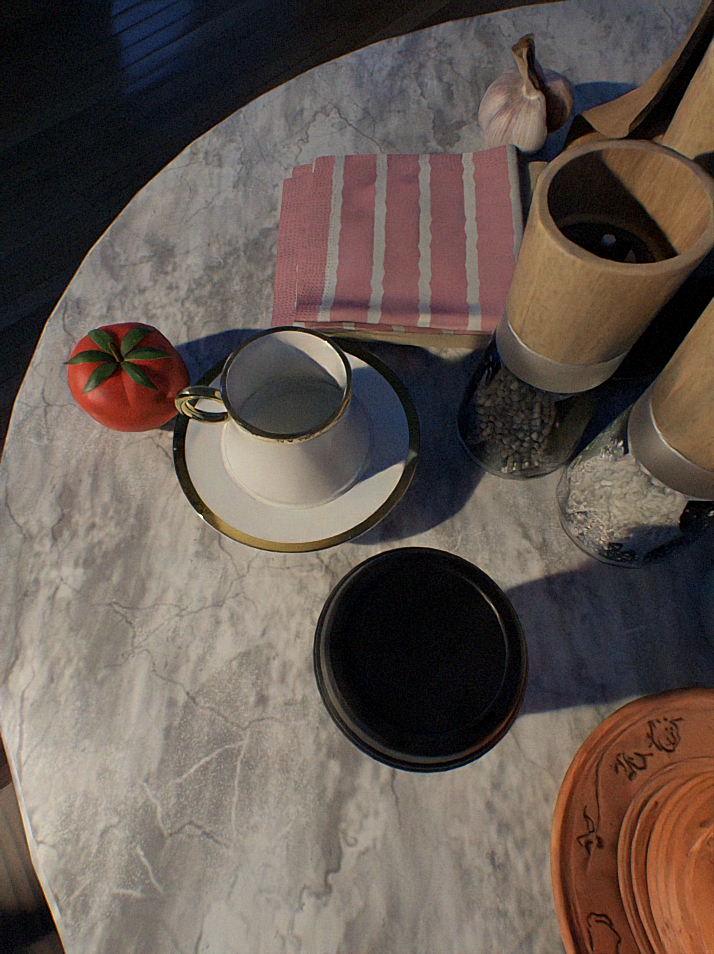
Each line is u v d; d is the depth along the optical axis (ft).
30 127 5.007
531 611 0.922
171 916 0.778
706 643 0.901
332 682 0.553
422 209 1.209
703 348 0.587
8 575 0.959
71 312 1.169
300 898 0.782
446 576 0.596
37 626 0.926
